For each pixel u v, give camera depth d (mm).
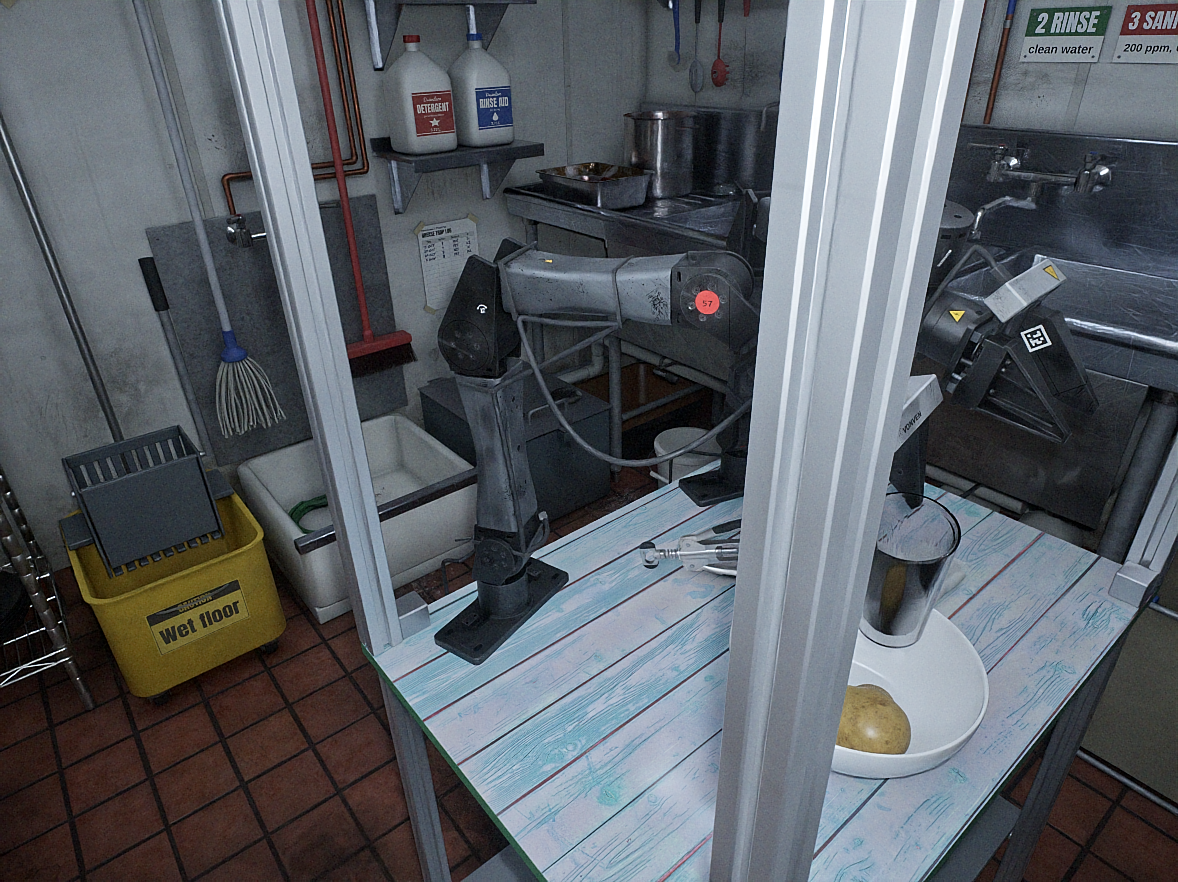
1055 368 675
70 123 1722
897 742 662
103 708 1773
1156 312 1625
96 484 1679
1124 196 1671
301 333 691
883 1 195
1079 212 1749
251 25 578
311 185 649
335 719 1728
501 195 2514
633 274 651
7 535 1526
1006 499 1750
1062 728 1104
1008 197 1662
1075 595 954
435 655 889
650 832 686
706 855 666
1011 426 1416
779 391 266
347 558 843
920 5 192
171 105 1776
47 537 2005
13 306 1777
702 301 631
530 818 701
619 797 718
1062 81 1735
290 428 2328
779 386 265
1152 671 1428
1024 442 1406
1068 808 1489
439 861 1114
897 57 197
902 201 221
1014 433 1416
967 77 219
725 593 973
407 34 2130
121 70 1747
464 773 746
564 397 2408
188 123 1868
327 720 1726
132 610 1596
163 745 1676
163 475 1760
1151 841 1425
